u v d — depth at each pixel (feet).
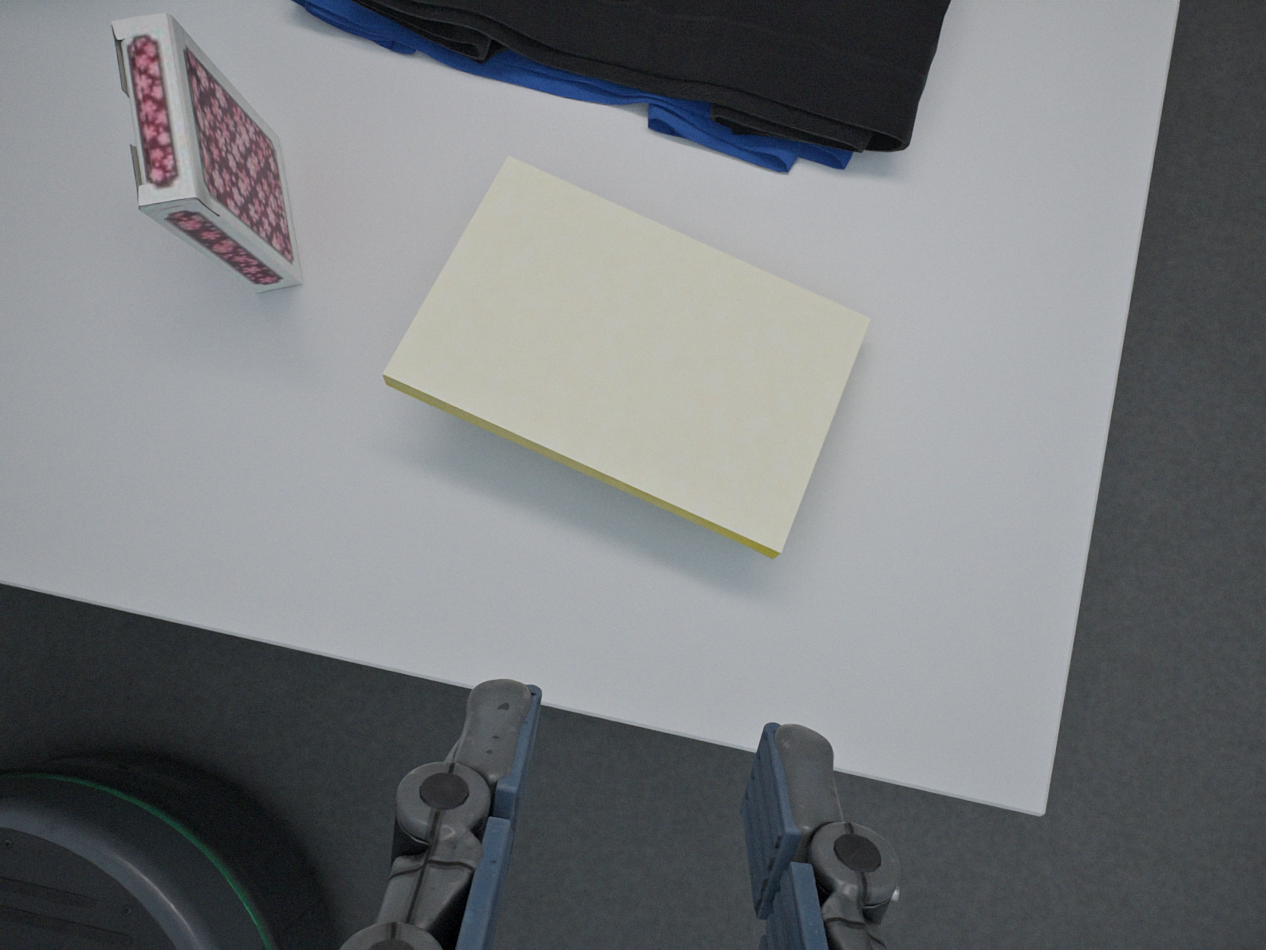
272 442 1.334
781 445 1.197
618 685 1.281
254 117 1.298
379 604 1.304
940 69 1.361
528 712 0.600
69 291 1.369
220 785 3.450
